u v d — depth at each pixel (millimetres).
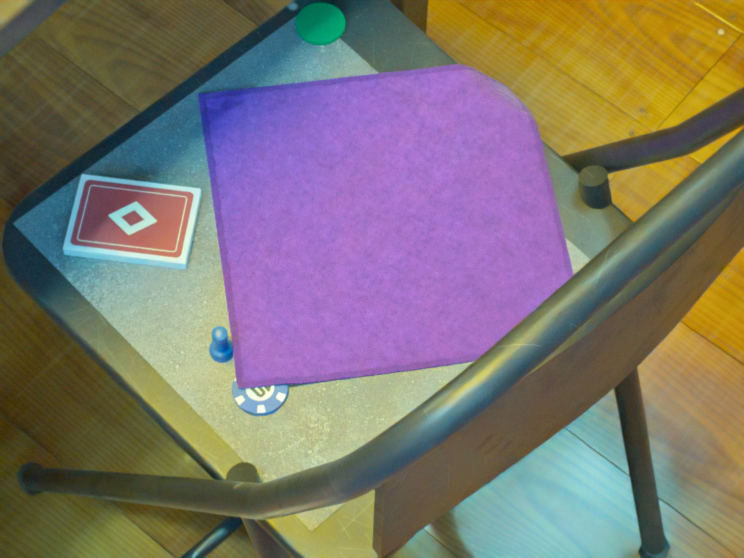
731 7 1906
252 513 1009
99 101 1828
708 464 1637
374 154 1255
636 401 1407
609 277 829
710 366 1688
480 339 1182
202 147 1257
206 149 1254
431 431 803
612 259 832
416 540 1593
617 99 1843
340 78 1288
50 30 1872
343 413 1155
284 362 1167
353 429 1149
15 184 1775
